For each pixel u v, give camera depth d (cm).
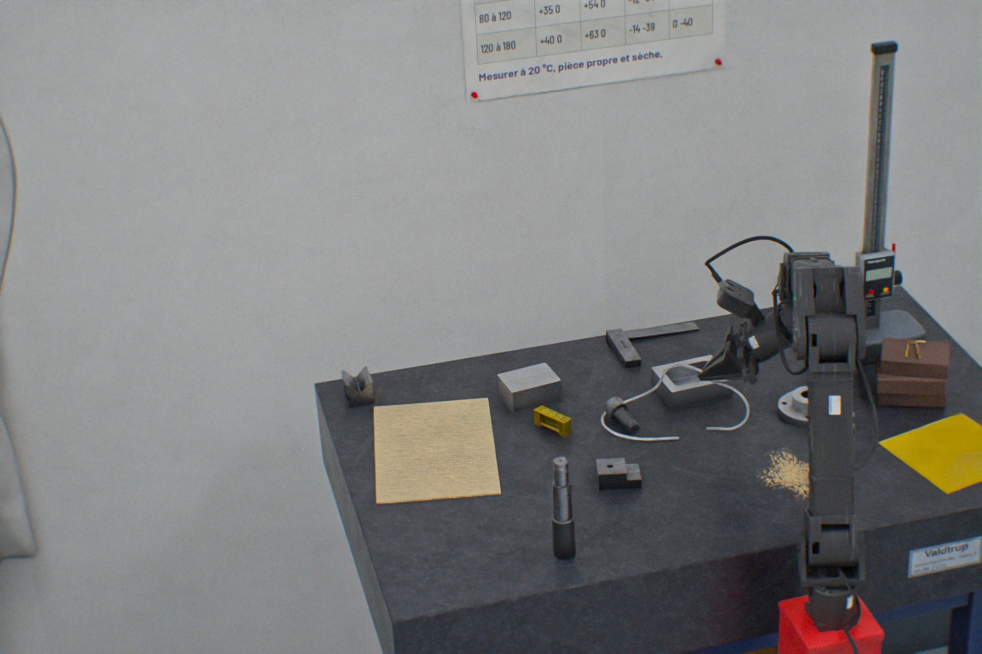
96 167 266.5
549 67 277.0
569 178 287.1
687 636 242.5
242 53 264.0
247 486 298.7
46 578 297.3
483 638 233.8
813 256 245.6
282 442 296.5
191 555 302.3
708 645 244.2
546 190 287.1
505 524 246.7
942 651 354.9
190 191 272.0
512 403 271.2
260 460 297.0
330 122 272.5
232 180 272.9
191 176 270.9
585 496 251.7
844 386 224.2
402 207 282.1
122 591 302.2
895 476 252.4
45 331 276.6
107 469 290.6
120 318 278.8
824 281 226.8
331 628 316.6
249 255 279.4
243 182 273.5
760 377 277.9
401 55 270.4
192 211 273.6
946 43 292.8
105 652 307.1
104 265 274.0
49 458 287.0
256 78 266.3
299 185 276.0
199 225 274.9
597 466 253.2
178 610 306.8
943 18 290.5
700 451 260.4
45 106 260.2
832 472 225.0
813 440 225.1
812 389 224.7
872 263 273.9
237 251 278.6
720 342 288.0
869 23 287.6
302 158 274.1
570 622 236.2
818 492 225.3
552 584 234.3
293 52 265.9
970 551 248.3
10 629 300.1
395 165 278.5
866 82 292.5
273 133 271.0
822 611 227.7
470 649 234.2
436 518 248.7
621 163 288.2
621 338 288.0
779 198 298.6
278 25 263.4
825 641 226.9
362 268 285.3
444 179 281.7
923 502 246.5
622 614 237.8
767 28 283.5
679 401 270.2
